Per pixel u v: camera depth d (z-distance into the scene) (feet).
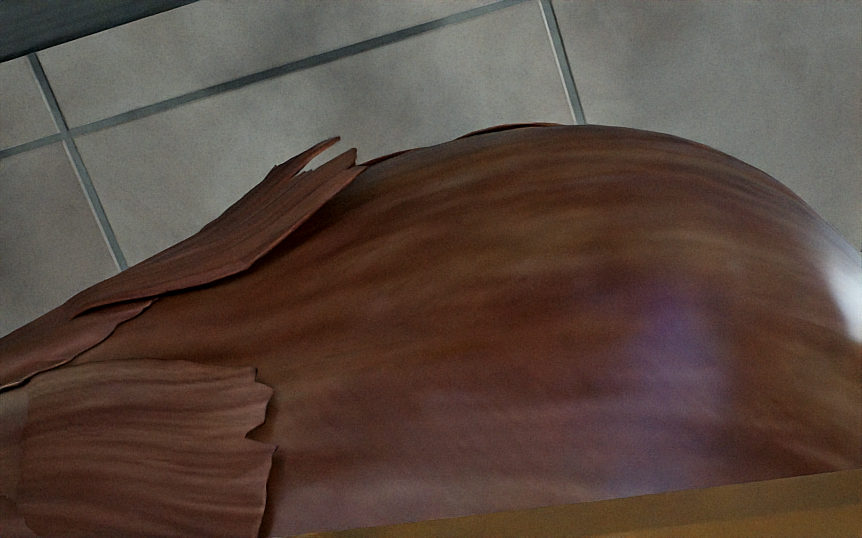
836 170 4.986
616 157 0.355
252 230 0.350
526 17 4.784
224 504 0.317
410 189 0.351
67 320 0.343
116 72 4.867
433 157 0.361
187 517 0.319
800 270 0.342
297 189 0.353
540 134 0.365
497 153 0.357
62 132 4.958
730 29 4.792
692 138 4.945
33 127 4.946
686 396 0.320
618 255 0.333
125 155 4.986
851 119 4.912
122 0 1.337
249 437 0.323
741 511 0.218
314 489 0.317
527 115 4.918
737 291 0.333
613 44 4.816
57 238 5.109
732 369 0.324
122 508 0.323
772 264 0.340
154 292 0.342
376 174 0.360
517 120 4.926
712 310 0.329
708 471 0.316
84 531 0.323
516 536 0.219
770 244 0.343
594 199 0.343
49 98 4.910
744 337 0.328
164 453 0.324
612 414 0.318
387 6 4.771
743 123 4.922
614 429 0.317
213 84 4.882
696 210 0.344
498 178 0.349
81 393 0.331
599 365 0.321
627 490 0.313
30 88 4.890
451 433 0.317
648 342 0.324
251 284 0.341
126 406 0.329
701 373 0.323
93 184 5.030
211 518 0.318
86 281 5.175
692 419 0.319
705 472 0.316
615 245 0.334
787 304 0.335
